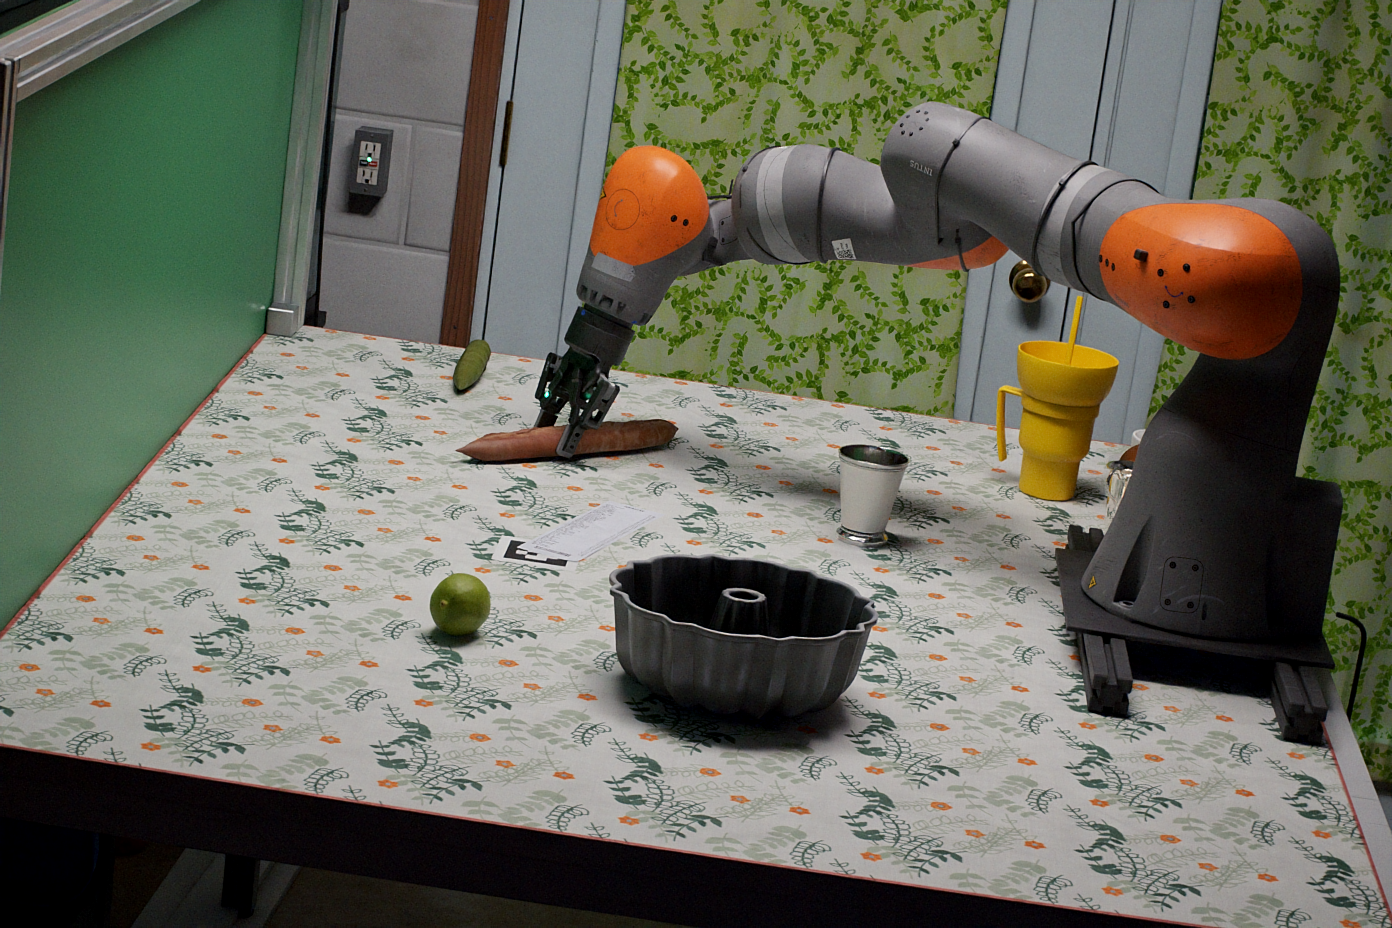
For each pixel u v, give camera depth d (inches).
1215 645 128.71
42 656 115.10
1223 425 129.46
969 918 105.25
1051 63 191.46
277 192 163.08
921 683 125.14
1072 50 191.09
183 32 133.77
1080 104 191.90
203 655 117.51
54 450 121.54
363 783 107.54
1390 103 188.55
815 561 139.07
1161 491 130.12
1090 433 153.16
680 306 197.46
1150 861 109.88
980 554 143.41
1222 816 115.03
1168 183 192.08
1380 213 190.79
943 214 138.27
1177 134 191.21
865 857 107.01
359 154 196.10
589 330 147.91
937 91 192.11
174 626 120.14
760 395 166.27
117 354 130.40
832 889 105.34
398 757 110.28
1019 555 144.06
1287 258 126.33
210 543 130.43
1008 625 133.81
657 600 124.06
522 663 121.34
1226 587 129.35
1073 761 118.70
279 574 127.76
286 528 133.73
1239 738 123.60
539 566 133.26
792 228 142.49
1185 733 123.37
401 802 106.37
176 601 122.93
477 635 123.78
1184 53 190.29
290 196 164.73
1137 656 131.99
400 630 123.15
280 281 166.01
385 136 195.64
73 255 119.92
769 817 109.40
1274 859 111.50
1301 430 130.56
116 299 128.65
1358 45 188.40
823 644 116.43
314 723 112.34
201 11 136.83
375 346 165.70
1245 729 124.73
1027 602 137.30
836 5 191.51
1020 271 193.08
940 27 191.09
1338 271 129.54
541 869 106.38
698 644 116.30
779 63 192.43
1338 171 190.46
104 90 120.86
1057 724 122.50
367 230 199.14
